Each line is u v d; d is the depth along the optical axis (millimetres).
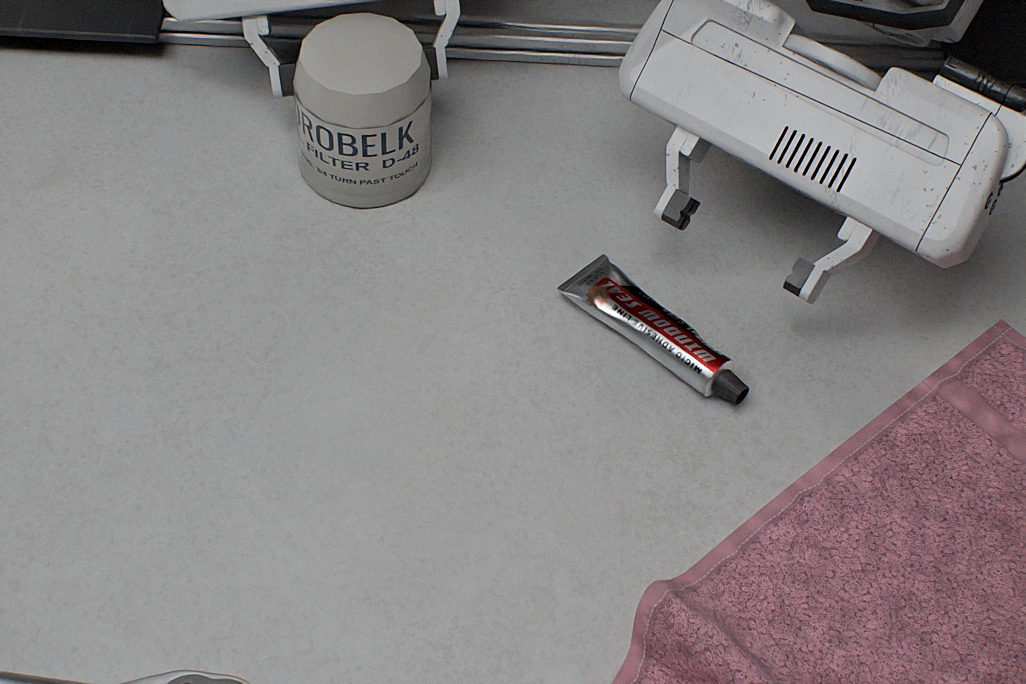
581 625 671
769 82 733
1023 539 705
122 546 686
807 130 720
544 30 898
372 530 697
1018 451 736
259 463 718
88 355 753
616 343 773
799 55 725
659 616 643
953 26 701
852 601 680
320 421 734
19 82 875
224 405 738
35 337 759
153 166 837
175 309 774
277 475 714
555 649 663
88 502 700
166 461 716
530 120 874
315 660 655
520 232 818
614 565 691
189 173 835
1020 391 759
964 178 687
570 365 763
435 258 804
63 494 702
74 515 695
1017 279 812
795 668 658
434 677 653
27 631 658
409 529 698
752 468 728
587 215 828
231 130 858
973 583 689
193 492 706
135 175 832
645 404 749
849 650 665
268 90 880
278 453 722
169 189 827
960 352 774
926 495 718
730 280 803
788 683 651
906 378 767
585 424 740
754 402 753
